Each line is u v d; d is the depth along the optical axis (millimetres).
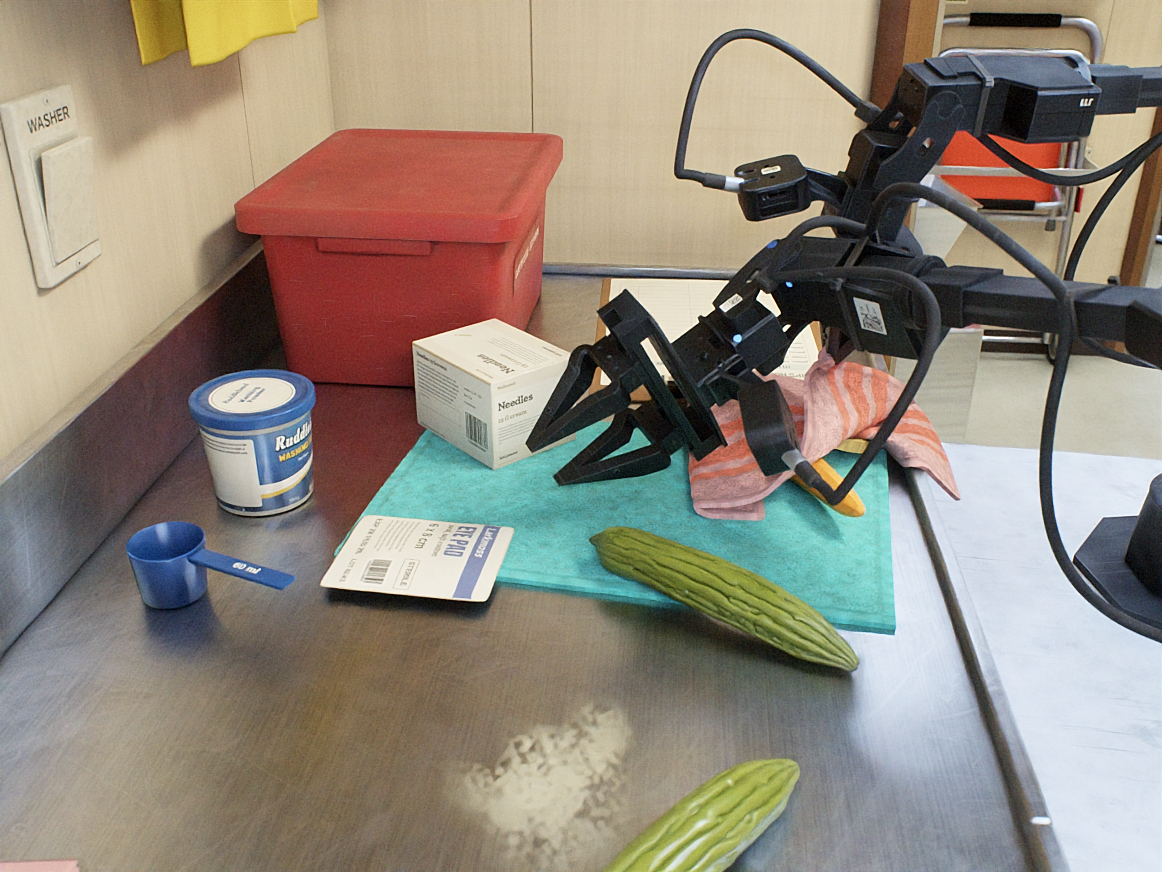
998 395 3249
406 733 640
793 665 695
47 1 759
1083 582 684
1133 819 766
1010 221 3354
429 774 611
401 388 1055
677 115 1342
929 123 771
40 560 736
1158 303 576
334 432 974
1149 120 3194
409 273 999
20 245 740
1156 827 760
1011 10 3102
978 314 665
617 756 624
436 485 884
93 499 800
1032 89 753
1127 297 612
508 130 1368
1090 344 912
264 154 1160
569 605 750
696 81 810
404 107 1368
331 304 1022
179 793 598
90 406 791
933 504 844
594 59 1323
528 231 1129
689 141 1354
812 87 1314
